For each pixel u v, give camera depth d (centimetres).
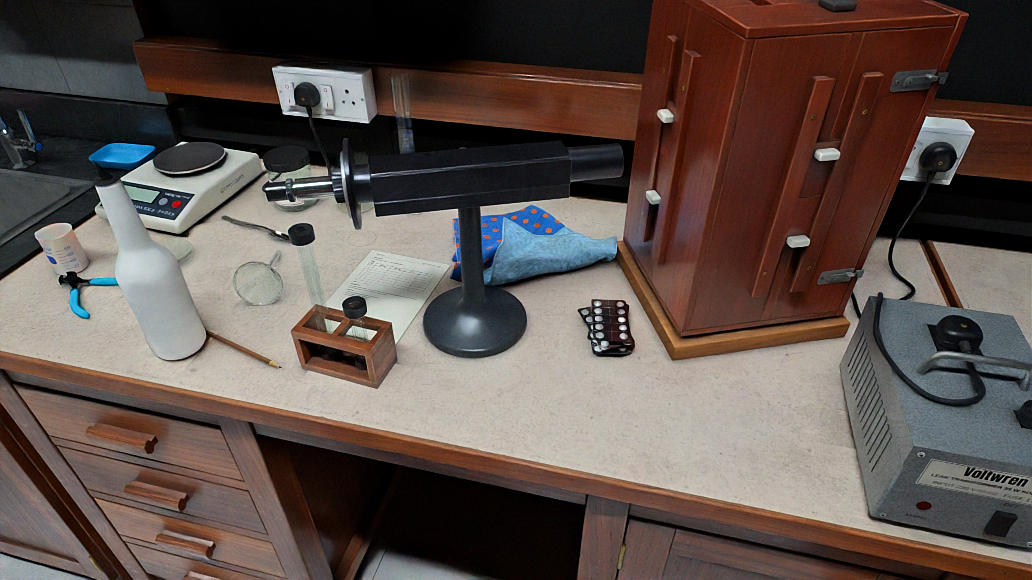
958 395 66.3
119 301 100.5
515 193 80.8
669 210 85.0
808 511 70.9
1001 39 94.9
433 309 95.8
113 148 140.8
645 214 92.5
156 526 121.6
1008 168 97.6
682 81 75.5
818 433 79.4
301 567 116.1
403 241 113.5
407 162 77.9
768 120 69.4
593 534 85.9
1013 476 60.4
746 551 80.3
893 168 76.8
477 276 89.0
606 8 106.0
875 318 74.0
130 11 124.9
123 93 137.6
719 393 84.7
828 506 71.3
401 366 88.9
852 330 94.4
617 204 123.3
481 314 92.3
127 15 125.6
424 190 78.2
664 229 86.8
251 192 127.5
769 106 68.4
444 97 113.8
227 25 125.3
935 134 93.1
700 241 78.4
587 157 80.6
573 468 75.5
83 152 142.0
